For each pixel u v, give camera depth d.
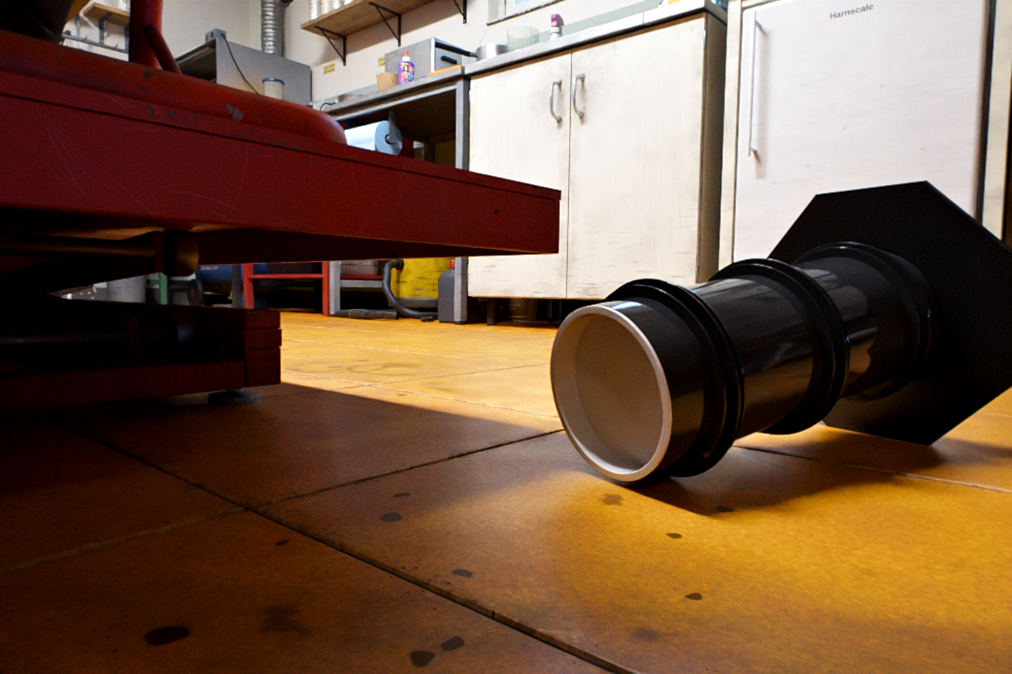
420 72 2.774
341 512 0.357
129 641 0.224
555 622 0.242
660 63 1.790
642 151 1.836
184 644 0.223
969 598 0.266
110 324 0.677
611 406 0.432
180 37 3.974
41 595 0.257
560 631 0.235
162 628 0.233
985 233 0.478
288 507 0.364
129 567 0.283
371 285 2.967
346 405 0.686
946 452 0.517
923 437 0.541
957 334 0.505
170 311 0.689
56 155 0.264
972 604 0.261
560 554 0.304
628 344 0.407
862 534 0.336
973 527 0.349
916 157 1.411
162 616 0.242
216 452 0.483
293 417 0.618
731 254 1.705
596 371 0.439
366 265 3.109
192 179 0.305
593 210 1.949
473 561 0.295
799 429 0.470
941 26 1.372
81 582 0.268
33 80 0.257
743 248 1.661
